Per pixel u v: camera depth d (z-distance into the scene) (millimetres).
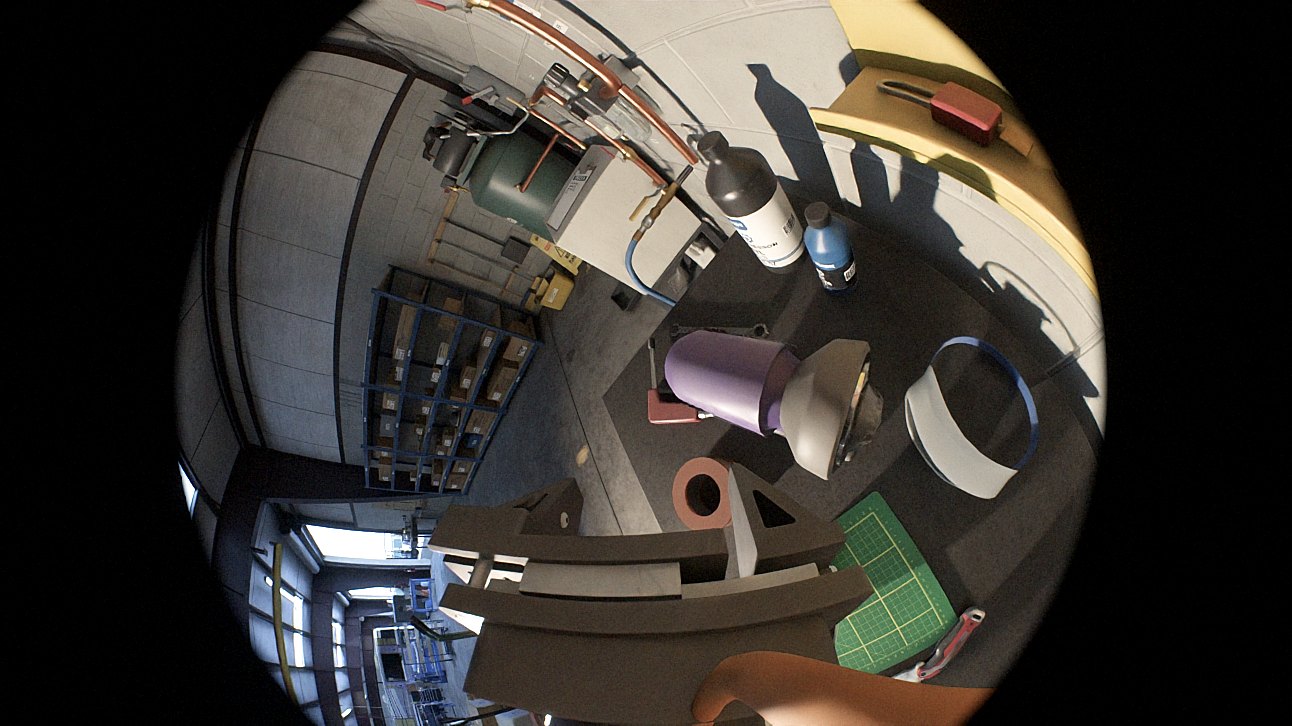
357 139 1361
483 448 3964
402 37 470
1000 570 124
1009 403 164
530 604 51
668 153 780
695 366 197
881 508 257
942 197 174
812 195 421
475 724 2206
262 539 2377
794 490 343
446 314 2402
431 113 1529
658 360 578
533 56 492
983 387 192
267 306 1658
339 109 1029
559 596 56
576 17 258
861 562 254
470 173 1470
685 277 1675
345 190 1624
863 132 118
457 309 2725
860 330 318
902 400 267
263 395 2144
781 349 166
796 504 91
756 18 139
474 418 3576
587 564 62
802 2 91
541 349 3233
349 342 2514
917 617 180
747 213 303
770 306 423
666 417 503
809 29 117
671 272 1808
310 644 3173
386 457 3445
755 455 396
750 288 456
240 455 1897
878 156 215
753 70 226
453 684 5311
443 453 4008
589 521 2002
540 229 1863
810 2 86
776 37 152
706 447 458
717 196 295
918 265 264
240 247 1037
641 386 598
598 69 312
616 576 59
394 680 8355
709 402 194
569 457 2352
